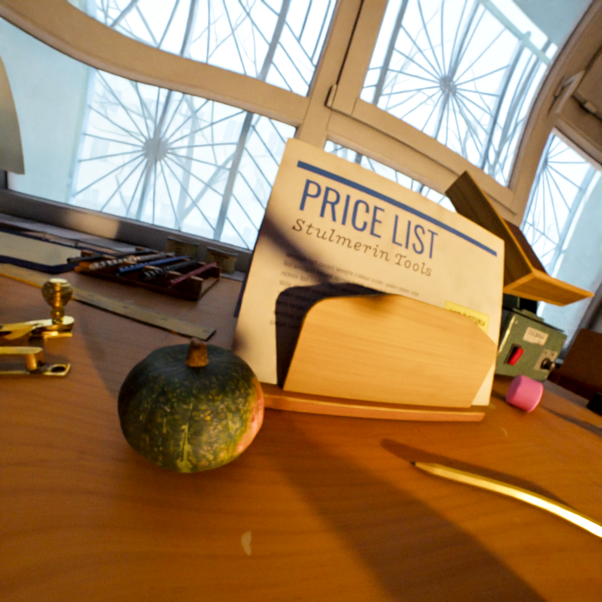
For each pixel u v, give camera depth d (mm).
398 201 207
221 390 91
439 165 774
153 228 676
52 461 73
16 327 126
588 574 91
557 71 736
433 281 212
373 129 703
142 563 57
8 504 60
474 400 220
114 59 516
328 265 184
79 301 209
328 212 187
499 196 831
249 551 69
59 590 50
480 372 198
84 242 499
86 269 289
